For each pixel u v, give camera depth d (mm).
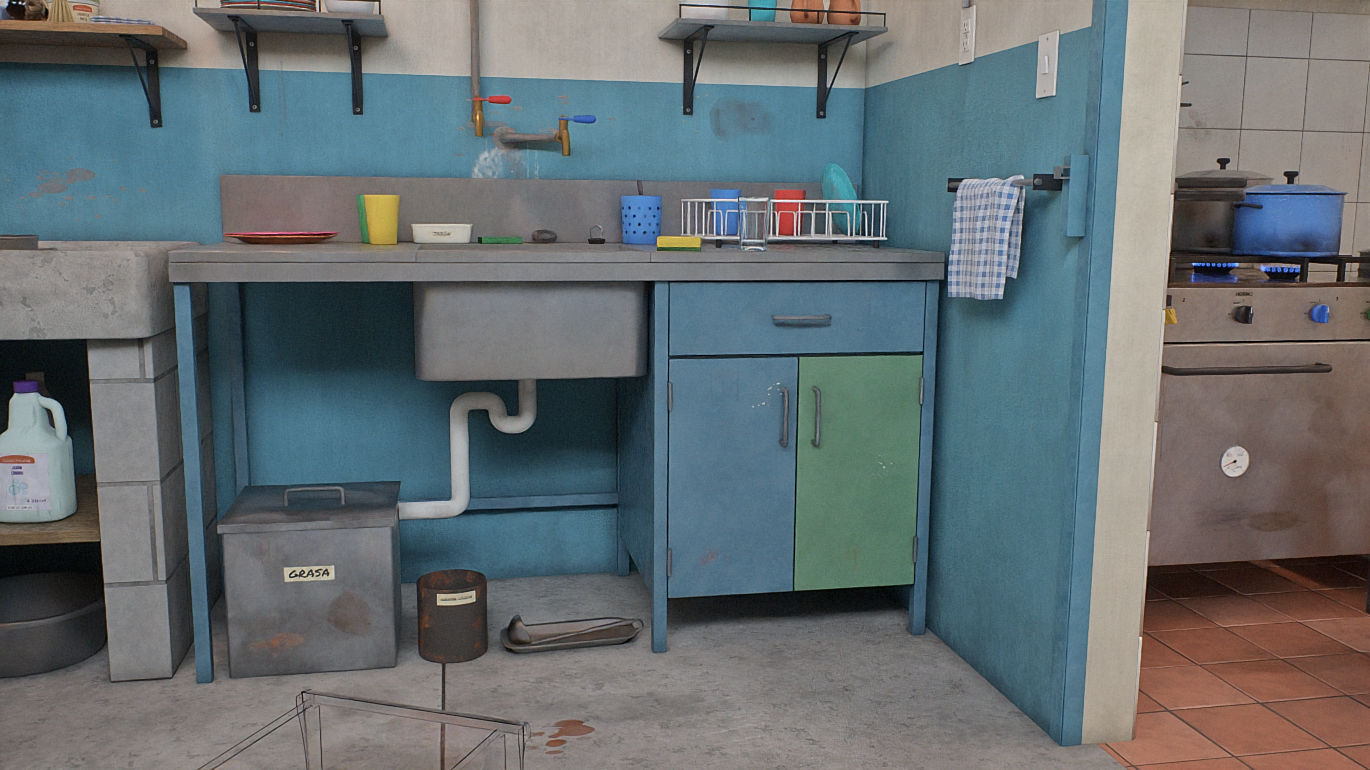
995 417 2458
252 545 2462
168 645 2478
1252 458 2796
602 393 3162
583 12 3001
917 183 2837
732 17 3079
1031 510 2313
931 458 2726
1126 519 2174
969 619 2604
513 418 2815
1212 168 3418
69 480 2511
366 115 2935
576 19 3001
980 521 2539
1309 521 2855
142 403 2394
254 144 2893
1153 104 2059
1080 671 2201
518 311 2523
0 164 2787
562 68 3012
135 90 2821
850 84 3169
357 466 3062
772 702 2403
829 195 2999
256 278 2354
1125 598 2200
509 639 2719
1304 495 2841
